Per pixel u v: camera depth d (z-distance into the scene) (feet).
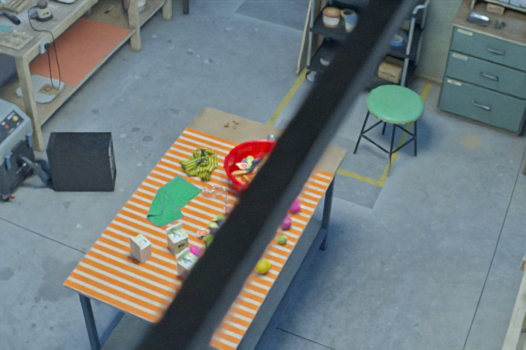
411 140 18.217
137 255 12.804
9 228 16.803
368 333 15.123
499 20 17.683
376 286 15.950
